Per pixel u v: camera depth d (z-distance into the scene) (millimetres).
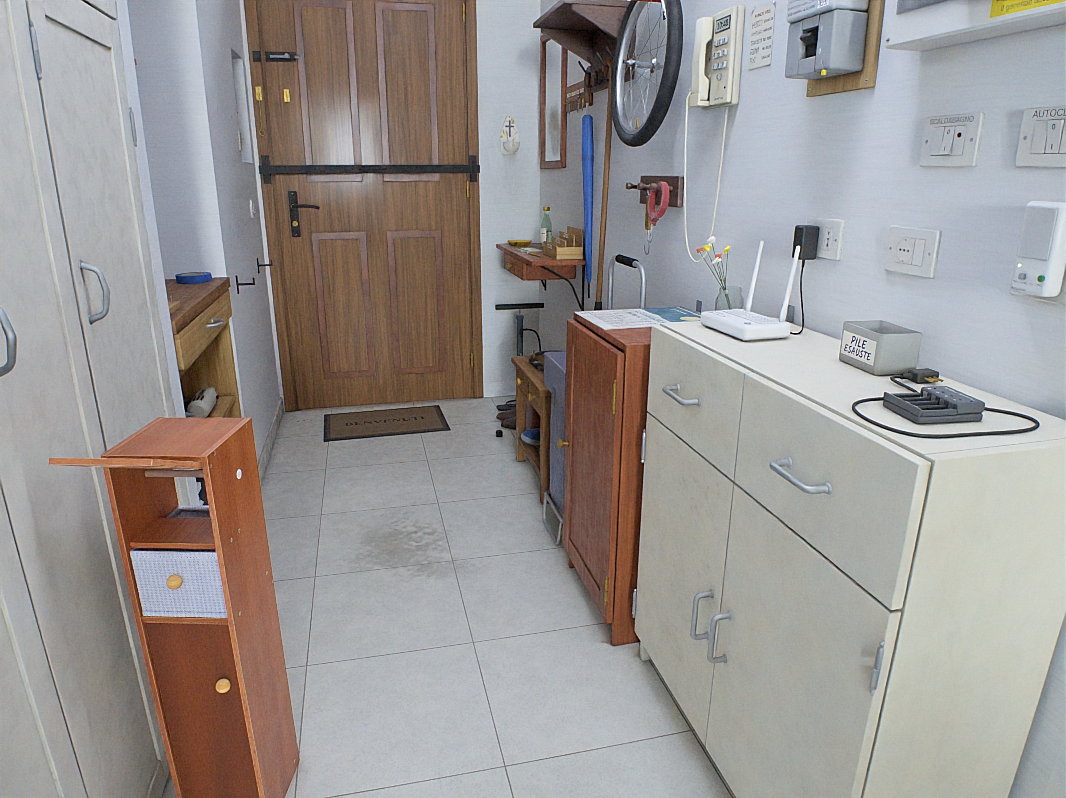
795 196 1507
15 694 864
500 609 2003
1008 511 848
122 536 1103
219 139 2454
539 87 3488
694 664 1428
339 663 1773
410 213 3505
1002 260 1017
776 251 1594
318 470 2941
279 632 1361
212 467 1078
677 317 1880
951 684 923
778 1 1504
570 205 3131
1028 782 1022
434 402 3824
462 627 1922
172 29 2175
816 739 1022
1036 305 968
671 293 2165
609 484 1713
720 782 1419
